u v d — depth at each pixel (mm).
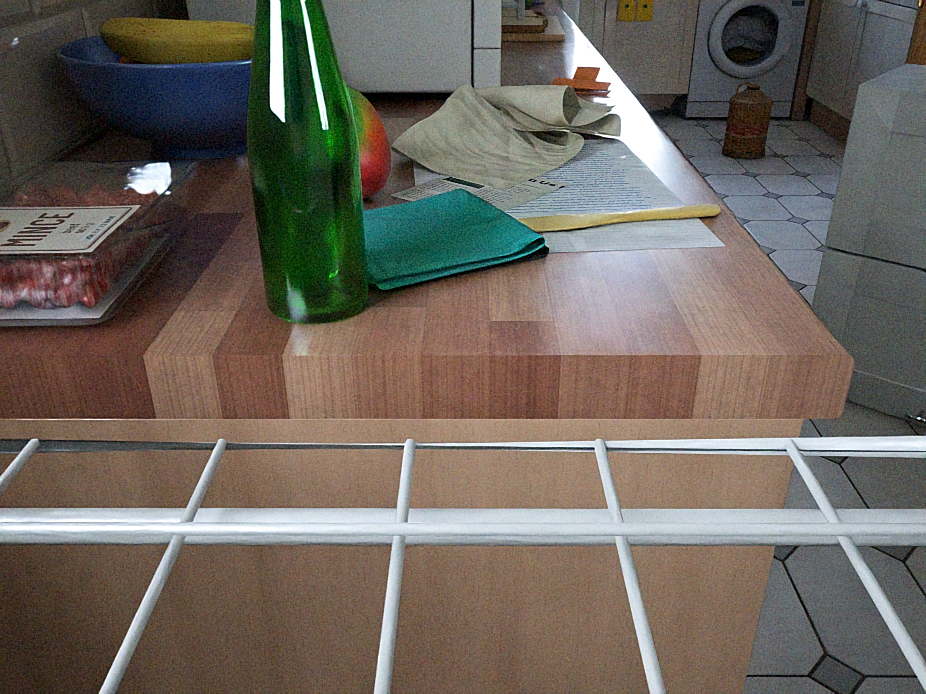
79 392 455
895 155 1837
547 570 513
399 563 272
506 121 820
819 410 457
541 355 442
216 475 481
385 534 264
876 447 332
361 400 456
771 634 1446
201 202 670
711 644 542
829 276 2025
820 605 1504
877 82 1850
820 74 4499
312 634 541
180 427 466
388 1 937
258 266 552
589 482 482
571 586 520
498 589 521
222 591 524
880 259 1950
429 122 773
